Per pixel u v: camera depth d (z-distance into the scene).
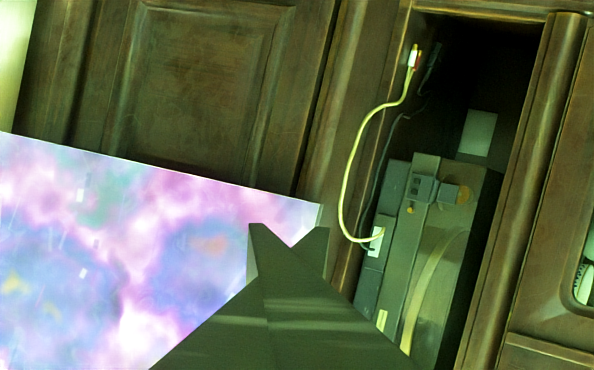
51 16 1.596
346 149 1.378
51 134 1.606
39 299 1.514
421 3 1.386
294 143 1.383
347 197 1.426
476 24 1.556
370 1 1.318
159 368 0.073
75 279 1.486
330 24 1.359
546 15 1.296
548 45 1.278
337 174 1.374
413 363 0.074
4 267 1.540
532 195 1.289
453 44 1.581
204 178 1.391
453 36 1.571
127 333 1.450
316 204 1.322
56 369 1.504
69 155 1.485
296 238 1.335
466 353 1.332
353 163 1.412
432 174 1.392
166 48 1.497
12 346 1.538
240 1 1.422
